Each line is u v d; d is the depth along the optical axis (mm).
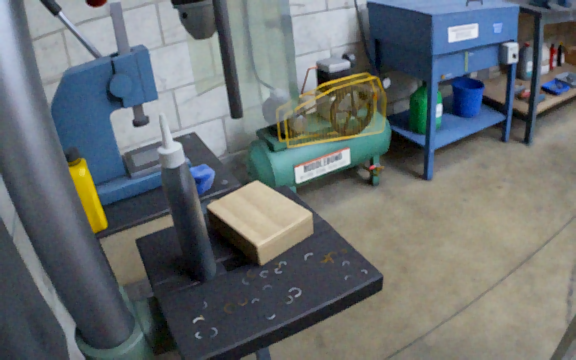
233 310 474
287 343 1506
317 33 2276
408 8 1969
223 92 2179
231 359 437
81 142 923
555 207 1927
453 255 1779
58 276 406
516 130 2687
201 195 970
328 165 2088
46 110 355
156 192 1002
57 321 808
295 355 1454
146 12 1827
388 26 2154
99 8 1716
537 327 1341
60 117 875
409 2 2111
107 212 949
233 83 355
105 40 1794
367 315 1573
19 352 503
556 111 2892
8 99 312
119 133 2012
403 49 2173
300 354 1455
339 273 507
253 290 498
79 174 816
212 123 2224
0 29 286
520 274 1599
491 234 1851
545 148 2439
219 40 338
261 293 493
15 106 319
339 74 2010
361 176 2419
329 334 1519
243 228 546
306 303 472
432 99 2063
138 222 910
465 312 1496
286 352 1470
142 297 1303
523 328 1358
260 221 555
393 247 1886
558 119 2772
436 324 1476
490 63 2229
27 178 348
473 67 2170
